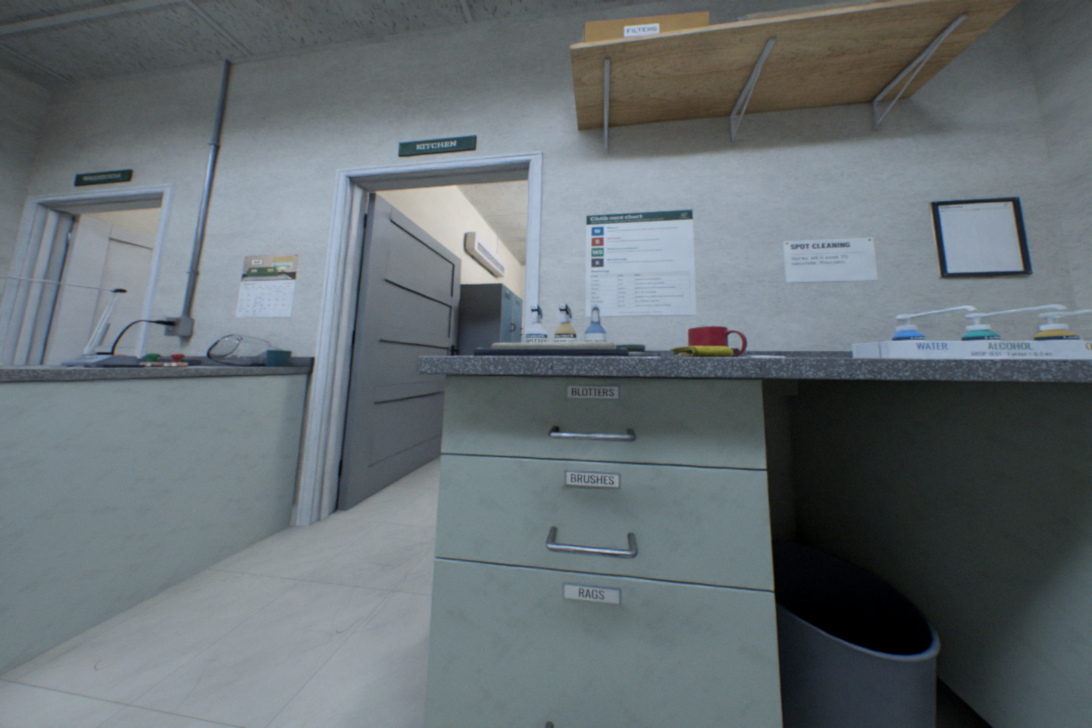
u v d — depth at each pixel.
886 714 0.396
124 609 0.715
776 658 0.337
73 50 1.376
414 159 1.232
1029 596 0.404
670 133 1.099
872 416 0.638
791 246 0.993
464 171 1.211
